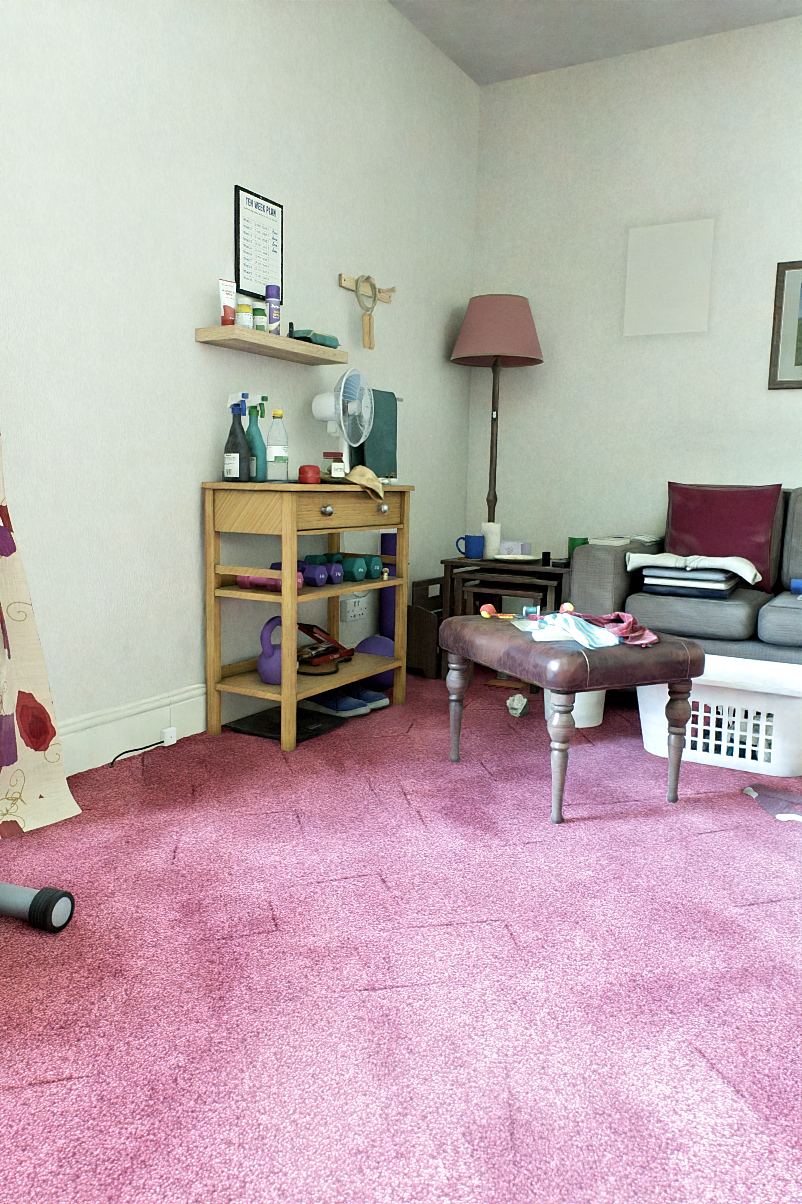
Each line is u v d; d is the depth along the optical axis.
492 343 3.770
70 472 2.318
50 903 1.557
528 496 4.213
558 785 2.122
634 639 2.186
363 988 1.428
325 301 3.222
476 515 4.360
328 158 3.164
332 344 3.040
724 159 3.628
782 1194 1.030
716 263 3.685
